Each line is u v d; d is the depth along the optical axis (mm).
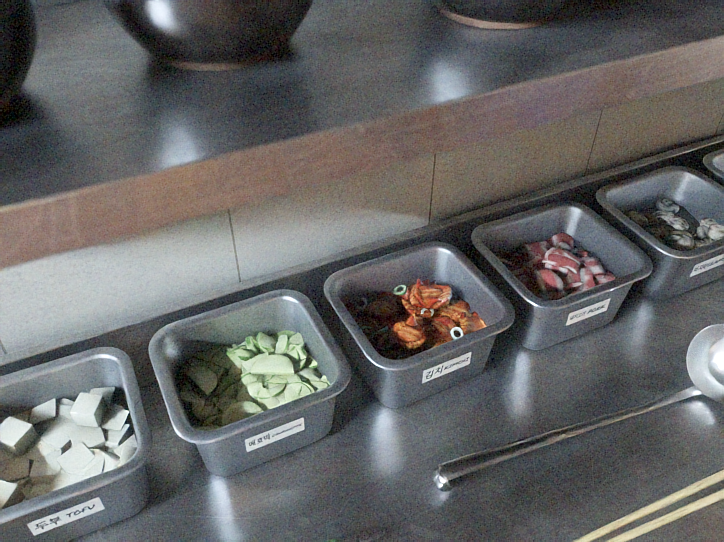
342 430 714
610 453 693
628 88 444
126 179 324
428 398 746
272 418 605
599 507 647
